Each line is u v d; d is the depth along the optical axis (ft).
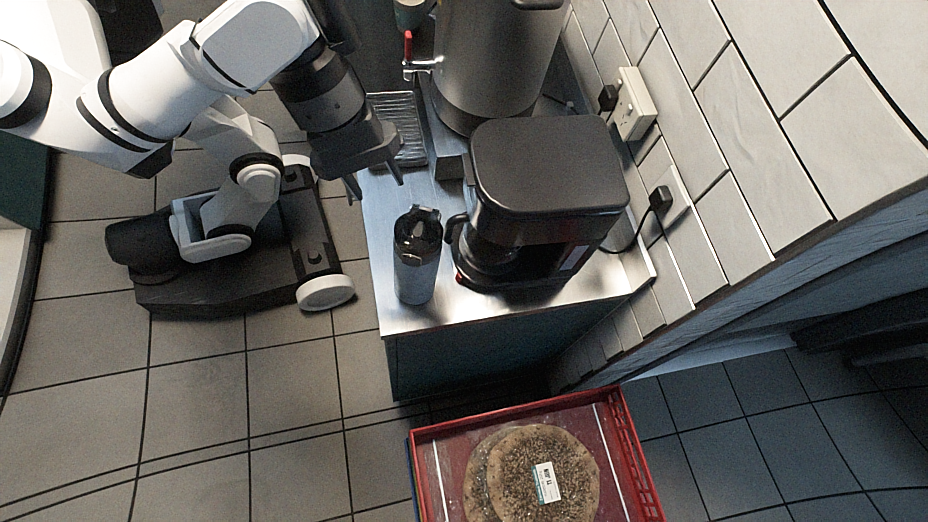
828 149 1.952
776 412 6.379
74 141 1.712
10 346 5.377
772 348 6.750
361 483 5.316
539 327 3.731
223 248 5.176
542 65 2.976
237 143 4.161
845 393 6.640
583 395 4.622
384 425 5.595
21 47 1.838
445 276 3.260
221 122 3.812
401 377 4.262
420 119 3.776
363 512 5.208
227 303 5.392
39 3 1.948
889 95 1.768
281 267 5.604
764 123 2.219
